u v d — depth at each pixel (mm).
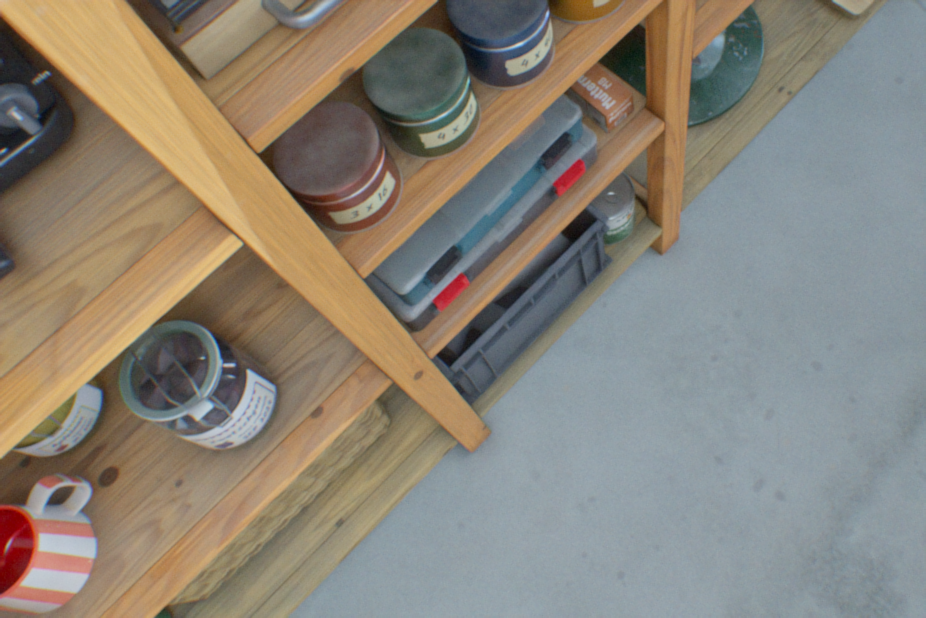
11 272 542
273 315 978
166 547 885
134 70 446
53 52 406
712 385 1374
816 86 1576
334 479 1249
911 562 1248
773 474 1313
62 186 615
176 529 892
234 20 540
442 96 717
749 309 1419
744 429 1343
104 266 586
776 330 1401
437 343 982
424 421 1272
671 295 1440
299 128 717
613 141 1068
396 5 574
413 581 1294
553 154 945
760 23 1502
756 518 1290
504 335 1200
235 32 547
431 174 777
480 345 1134
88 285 582
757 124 1423
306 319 973
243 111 550
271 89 555
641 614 1251
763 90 1448
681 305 1431
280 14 540
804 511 1288
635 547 1287
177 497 905
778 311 1414
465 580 1289
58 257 592
